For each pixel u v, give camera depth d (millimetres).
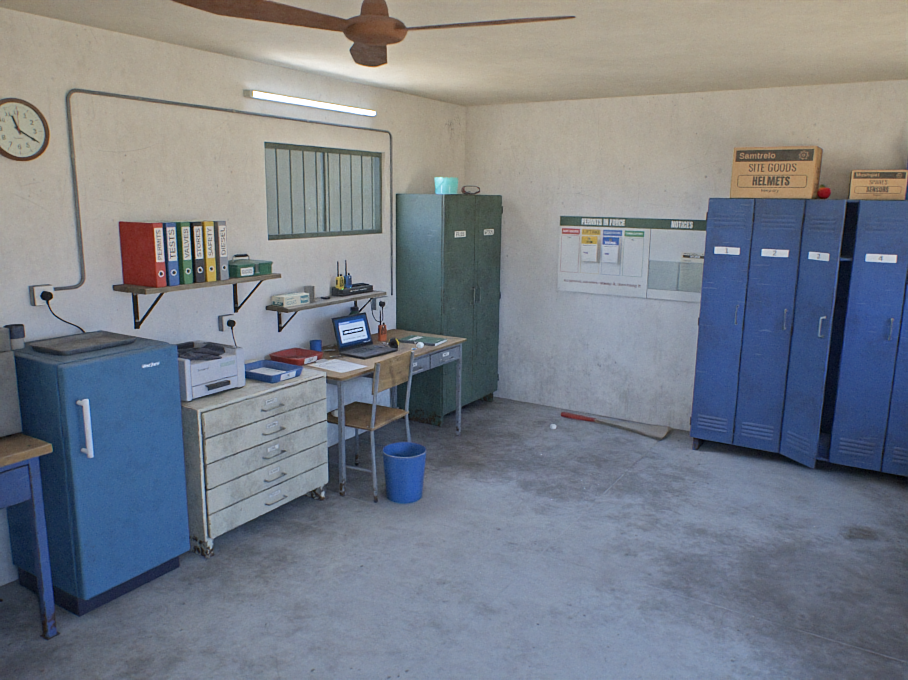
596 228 5747
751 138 5059
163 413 3219
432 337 5243
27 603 3167
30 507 2818
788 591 3344
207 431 3441
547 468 4815
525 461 4936
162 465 3246
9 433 2839
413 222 5449
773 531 3946
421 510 4150
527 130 5945
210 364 3593
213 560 3557
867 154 4707
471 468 4797
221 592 3274
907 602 3266
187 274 3656
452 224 5400
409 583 3370
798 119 4886
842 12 2934
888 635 3016
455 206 5408
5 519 3286
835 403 4651
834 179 4830
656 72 4400
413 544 3746
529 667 2782
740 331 4872
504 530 3916
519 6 2906
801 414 4660
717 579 3442
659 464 4914
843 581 3438
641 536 3868
